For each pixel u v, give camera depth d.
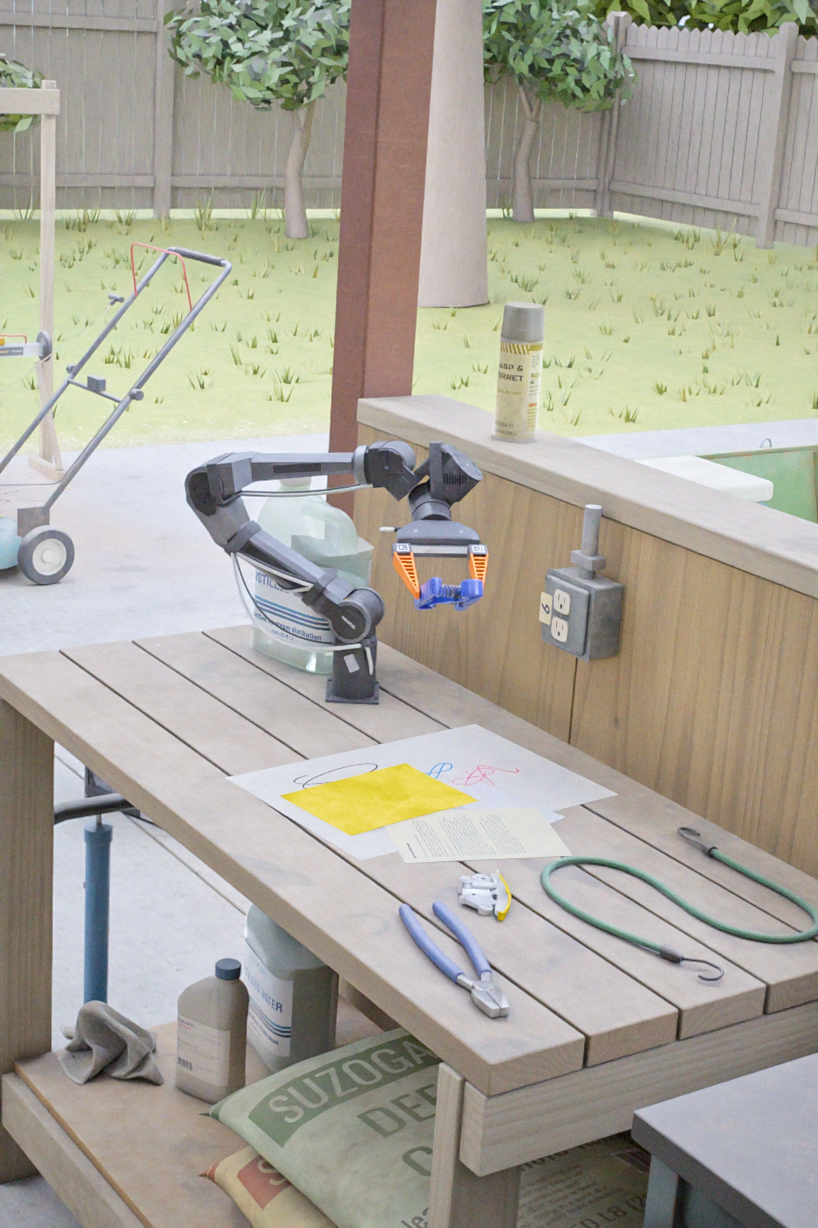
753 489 4.766
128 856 4.359
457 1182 1.986
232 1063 2.979
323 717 2.798
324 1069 2.661
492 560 2.925
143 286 6.778
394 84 3.062
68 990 3.762
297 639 2.980
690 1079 2.079
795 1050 2.162
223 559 6.697
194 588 6.350
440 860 2.351
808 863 2.431
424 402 3.189
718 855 2.396
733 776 2.530
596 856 2.393
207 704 2.820
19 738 2.935
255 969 3.116
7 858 2.981
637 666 2.669
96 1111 2.961
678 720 2.609
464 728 2.790
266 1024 3.089
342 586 2.863
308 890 2.252
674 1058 2.056
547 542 2.806
